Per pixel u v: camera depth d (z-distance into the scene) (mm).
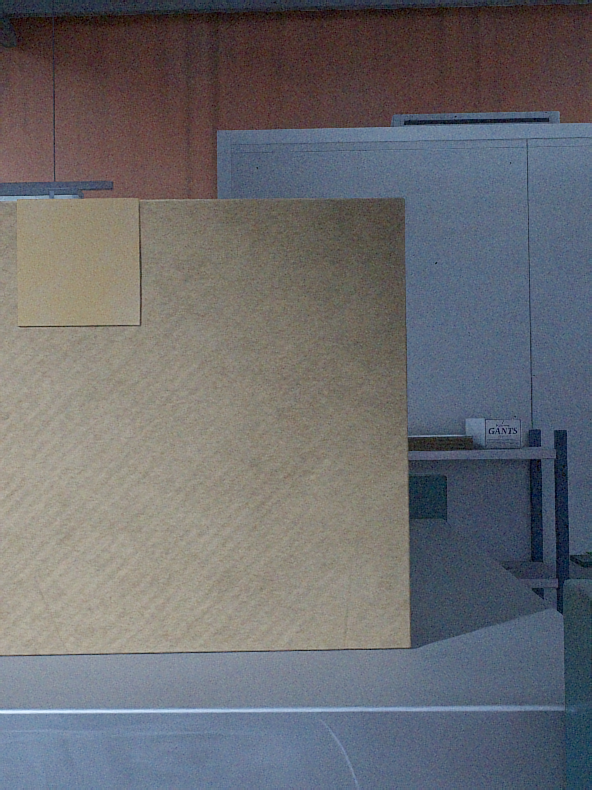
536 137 3940
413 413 3934
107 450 438
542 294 3930
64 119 7433
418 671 402
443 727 353
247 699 364
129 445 438
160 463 439
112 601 438
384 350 443
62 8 7165
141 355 440
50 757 356
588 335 3922
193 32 7420
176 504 439
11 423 438
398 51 7378
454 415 3930
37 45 7449
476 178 3945
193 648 439
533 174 3940
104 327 440
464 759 352
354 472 441
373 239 443
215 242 442
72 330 439
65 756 356
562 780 351
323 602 440
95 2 7160
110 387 439
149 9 7149
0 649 437
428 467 3929
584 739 323
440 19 7374
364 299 443
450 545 810
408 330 3941
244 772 354
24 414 438
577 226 3931
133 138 7417
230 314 441
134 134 7417
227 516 439
